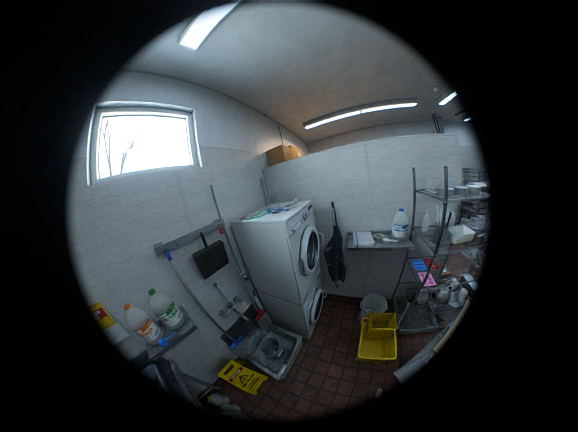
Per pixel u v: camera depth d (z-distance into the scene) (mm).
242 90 976
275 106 1437
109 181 288
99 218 238
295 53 562
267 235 784
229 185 1069
